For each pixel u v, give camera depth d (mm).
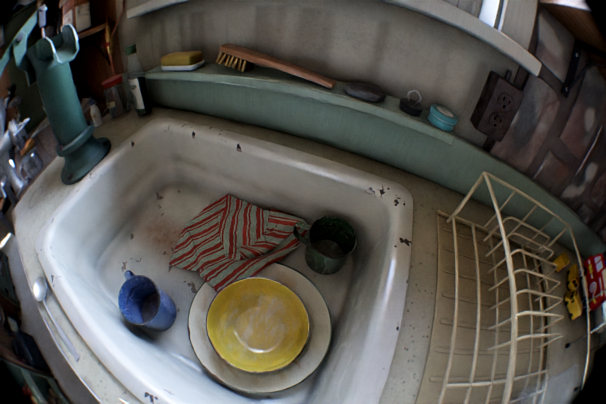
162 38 400
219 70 364
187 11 335
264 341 308
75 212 281
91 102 411
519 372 125
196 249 413
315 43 332
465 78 266
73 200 274
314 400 221
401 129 361
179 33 382
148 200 485
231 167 450
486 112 258
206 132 427
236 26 345
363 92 294
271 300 352
